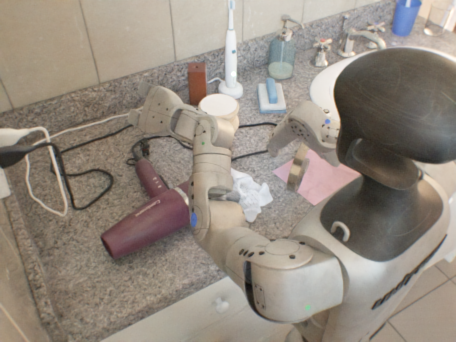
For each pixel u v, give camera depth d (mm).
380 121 391
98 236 845
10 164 645
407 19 1352
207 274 785
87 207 886
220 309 893
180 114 713
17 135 673
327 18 1307
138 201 908
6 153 630
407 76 379
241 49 1204
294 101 1153
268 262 462
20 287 586
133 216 788
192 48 1145
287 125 800
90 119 1098
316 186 935
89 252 819
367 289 476
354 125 416
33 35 921
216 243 572
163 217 792
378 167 485
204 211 623
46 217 879
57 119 1050
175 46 1115
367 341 778
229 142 681
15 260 641
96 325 717
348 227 490
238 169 974
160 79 1130
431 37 1393
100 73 1055
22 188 936
